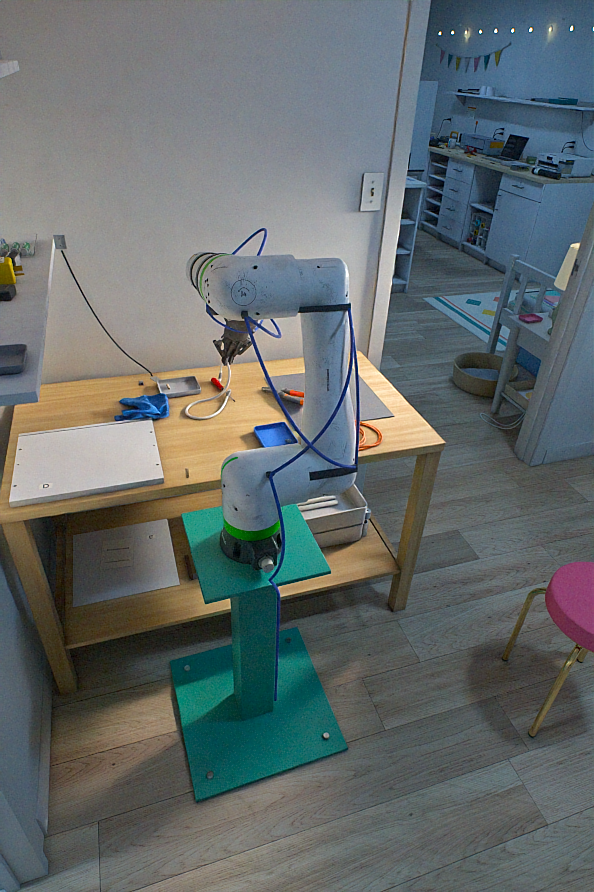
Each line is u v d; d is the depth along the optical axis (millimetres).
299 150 1690
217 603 1796
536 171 4987
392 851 1439
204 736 1649
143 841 1435
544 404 2694
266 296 1079
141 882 1364
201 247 1759
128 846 1425
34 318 963
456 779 1591
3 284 1039
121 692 1766
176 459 1516
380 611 2068
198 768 1574
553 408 2670
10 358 833
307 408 1218
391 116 1718
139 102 1499
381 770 1603
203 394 1812
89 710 1713
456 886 1384
